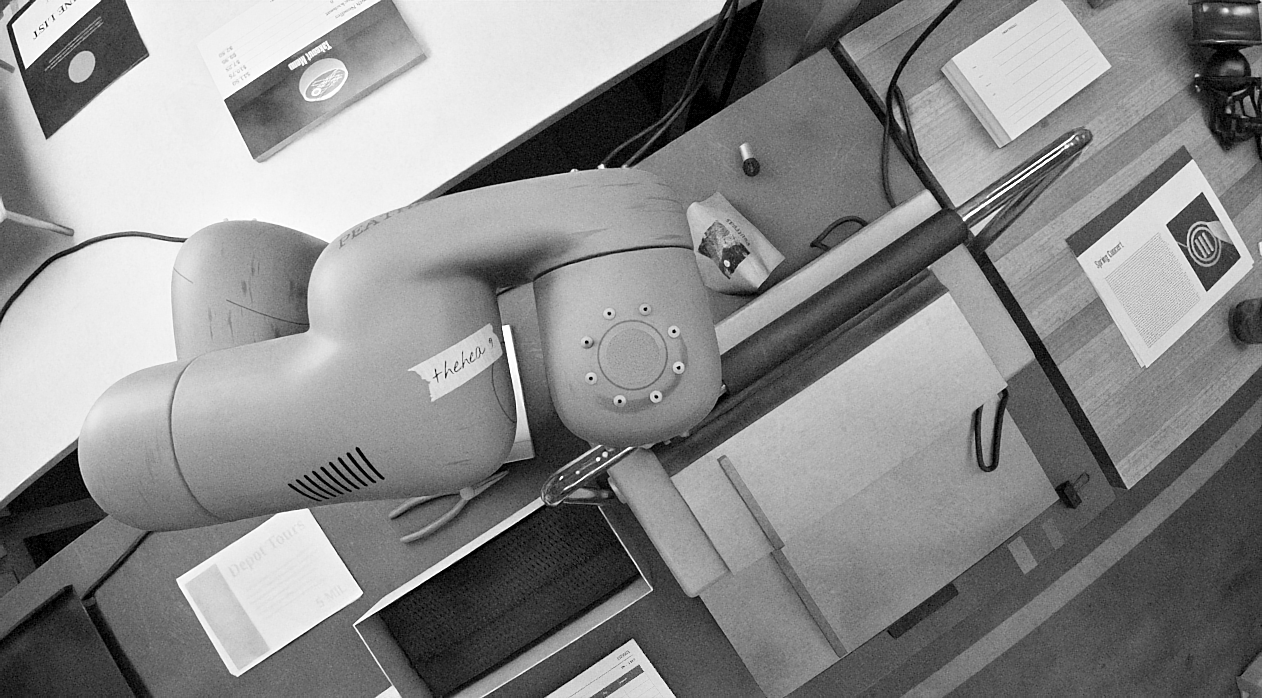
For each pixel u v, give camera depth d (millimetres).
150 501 245
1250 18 721
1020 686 1661
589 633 800
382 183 839
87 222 836
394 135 843
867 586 731
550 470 814
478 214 248
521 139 859
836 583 731
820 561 733
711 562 611
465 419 250
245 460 242
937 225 418
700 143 843
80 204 838
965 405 615
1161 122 847
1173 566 1682
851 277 418
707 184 839
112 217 837
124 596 801
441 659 756
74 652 753
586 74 849
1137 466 814
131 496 243
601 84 850
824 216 836
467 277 261
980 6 857
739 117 845
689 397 243
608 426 244
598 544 766
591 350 240
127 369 822
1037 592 1679
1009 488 738
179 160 842
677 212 266
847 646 726
